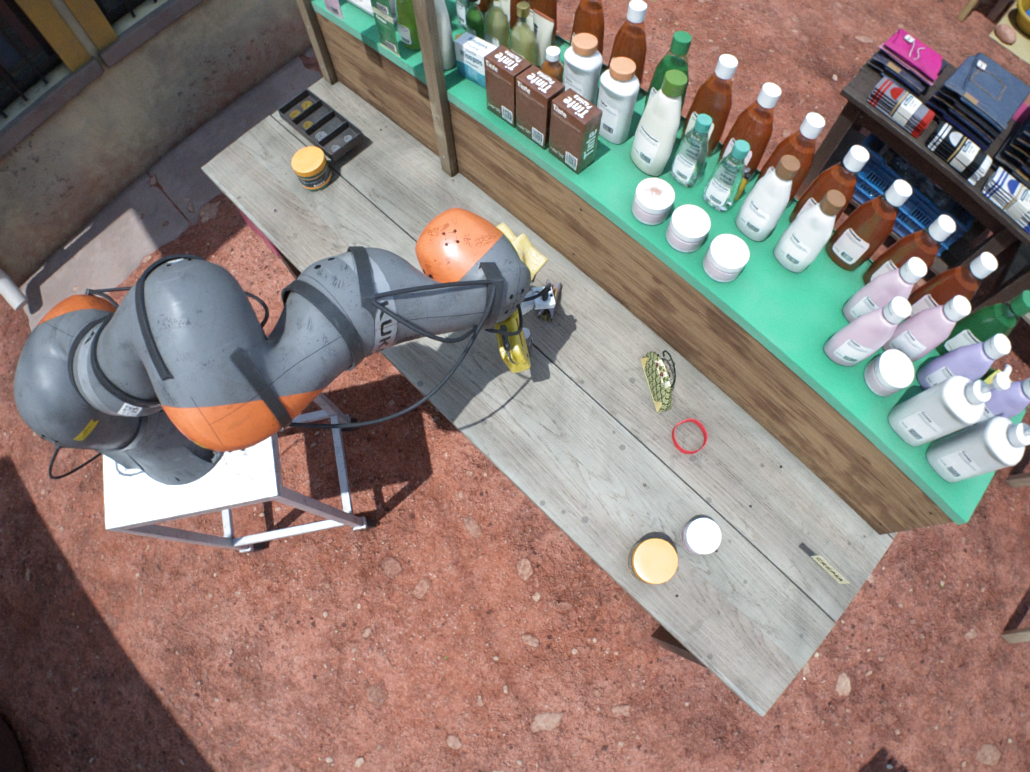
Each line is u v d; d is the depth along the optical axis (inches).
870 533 42.11
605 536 42.68
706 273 37.78
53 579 70.91
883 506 38.90
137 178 92.03
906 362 33.52
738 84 96.01
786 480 43.63
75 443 31.97
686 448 44.61
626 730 65.07
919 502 35.06
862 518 42.39
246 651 68.47
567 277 49.37
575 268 49.63
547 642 68.63
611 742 64.67
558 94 36.82
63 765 62.76
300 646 68.70
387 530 73.14
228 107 96.34
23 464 76.30
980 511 71.72
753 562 41.79
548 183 42.87
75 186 83.07
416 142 54.32
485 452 44.82
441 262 31.21
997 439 27.50
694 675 66.85
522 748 64.67
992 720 62.66
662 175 40.32
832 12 103.45
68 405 30.05
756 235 37.84
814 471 43.39
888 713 63.97
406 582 71.05
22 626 68.73
